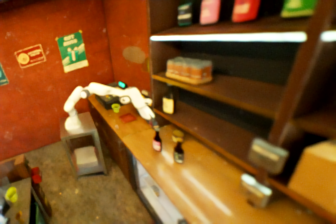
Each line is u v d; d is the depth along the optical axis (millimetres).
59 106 2411
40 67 2139
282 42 600
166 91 1164
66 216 1556
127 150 1366
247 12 595
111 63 2270
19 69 2107
